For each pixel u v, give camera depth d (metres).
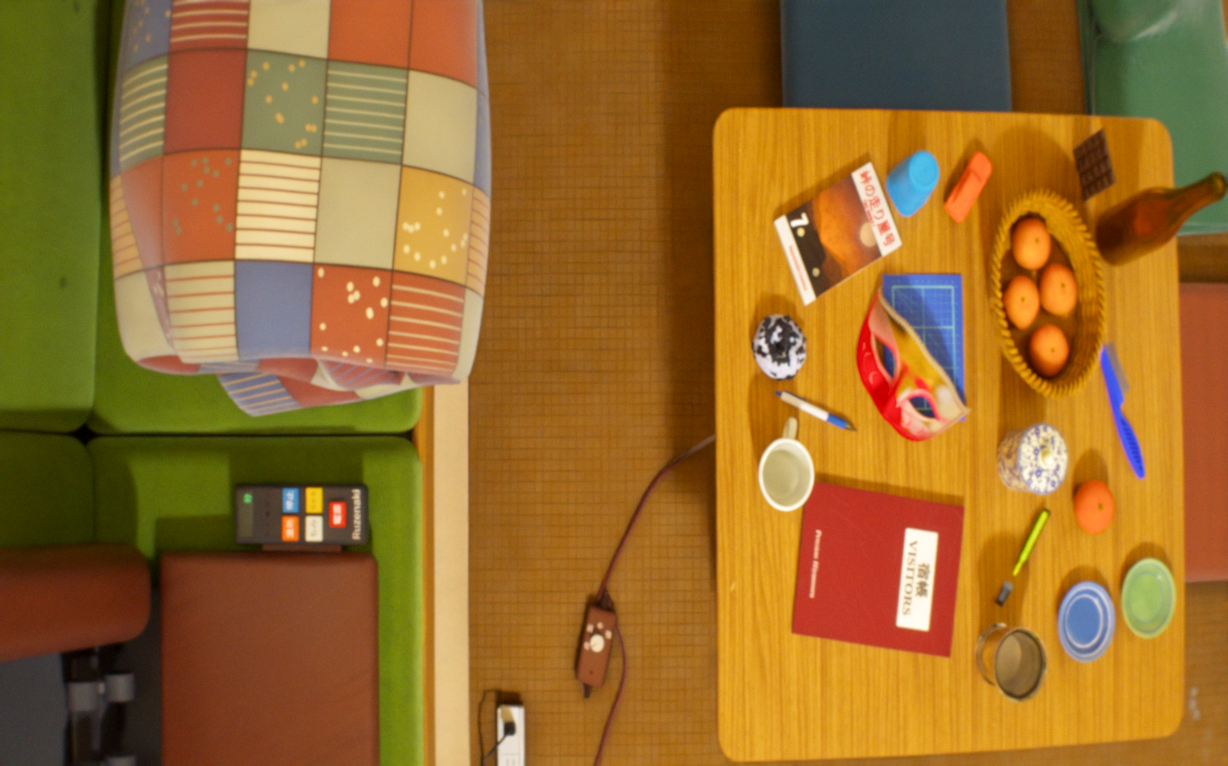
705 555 2.103
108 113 1.733
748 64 2.148
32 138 1.532
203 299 1.411
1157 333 1.733
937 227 1.742
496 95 2.147
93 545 1.529
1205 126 2.112
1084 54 2.142
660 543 2.104
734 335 1.735
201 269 1.408
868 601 1.702
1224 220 2.103
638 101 2.145
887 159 1.748
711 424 2.115
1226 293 2.038
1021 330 1.728
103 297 1.720
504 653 2.095
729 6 2.154
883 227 1.729
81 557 1.471
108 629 1.506
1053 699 1.705
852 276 1.739
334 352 1.479
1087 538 1.717
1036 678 1.615
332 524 1.649
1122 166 1.746
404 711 1.699
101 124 1.712
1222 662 2.087
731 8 2.154
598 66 2.149
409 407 1.733
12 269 1.499
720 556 1.718
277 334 1.448
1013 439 1.665
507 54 2.151
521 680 2.092
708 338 2.122
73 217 1.634
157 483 1.705
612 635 2.073
